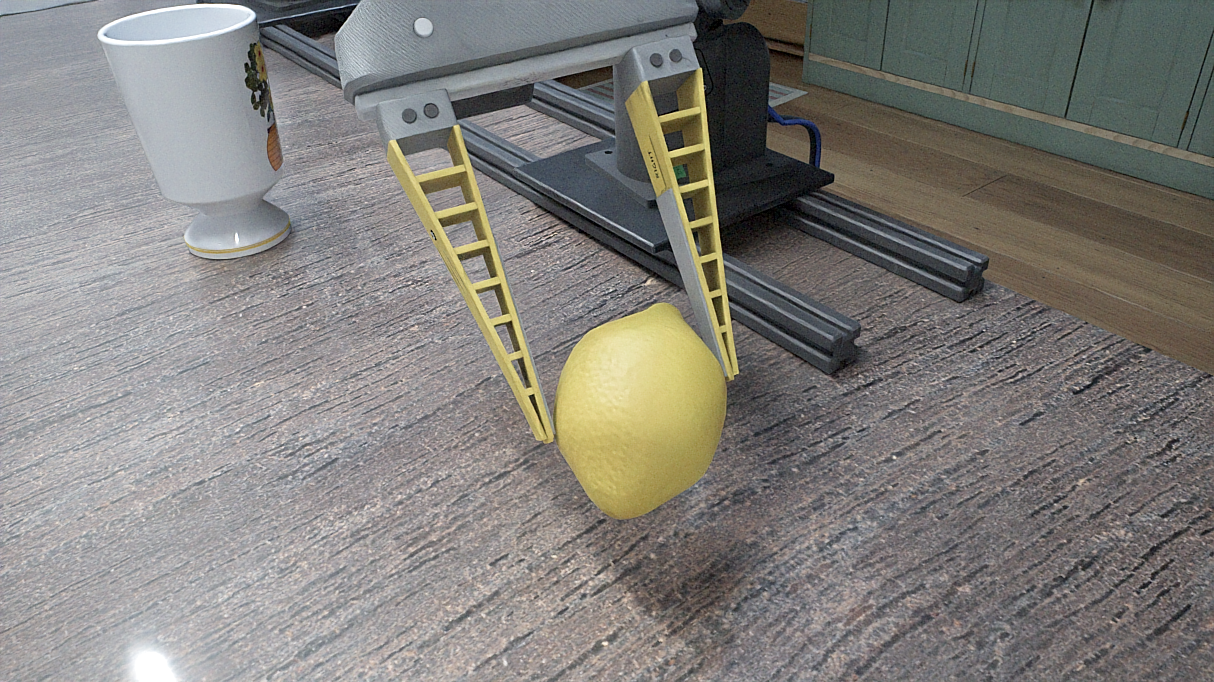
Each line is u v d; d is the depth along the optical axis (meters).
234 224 0.534
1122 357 0.416
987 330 0.439
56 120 0.757
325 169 0.644
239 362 0.443
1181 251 2.028
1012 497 0.344
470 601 0.313
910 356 0.424
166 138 0.487
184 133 0.485
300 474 0.372
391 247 0.538
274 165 0.526
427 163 0.645
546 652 0.294
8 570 0.334
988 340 0.432
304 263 0.526
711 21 0.490
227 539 0.343
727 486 0.355
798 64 3.278
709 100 0.502
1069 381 0.403
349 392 0.418
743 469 0.363
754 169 0.534
